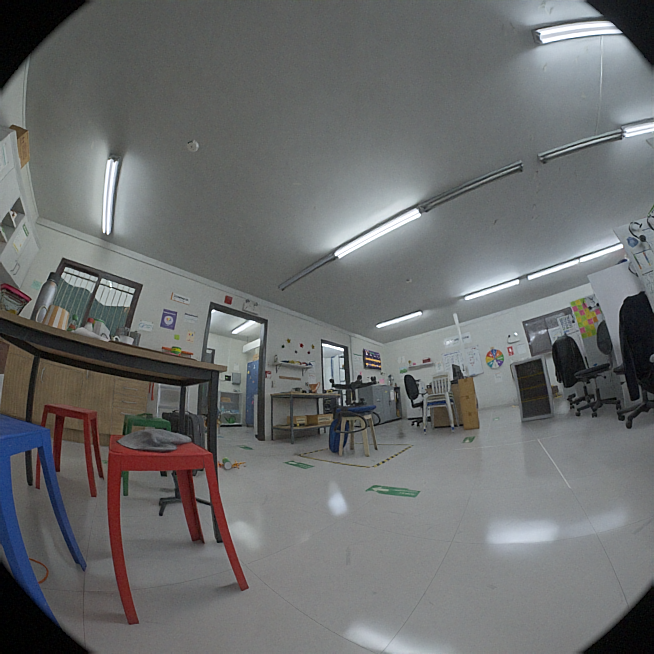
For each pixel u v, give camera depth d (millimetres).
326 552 545
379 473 1469
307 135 1363
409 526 673
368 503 961
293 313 4479
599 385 1485
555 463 783
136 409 1616
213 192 1754
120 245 2065
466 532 529
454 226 2352
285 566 453
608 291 1169
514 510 550
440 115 1144
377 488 1167
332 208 2138
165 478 1044
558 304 3944
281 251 2750
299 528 718
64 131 533
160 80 652
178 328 2652
